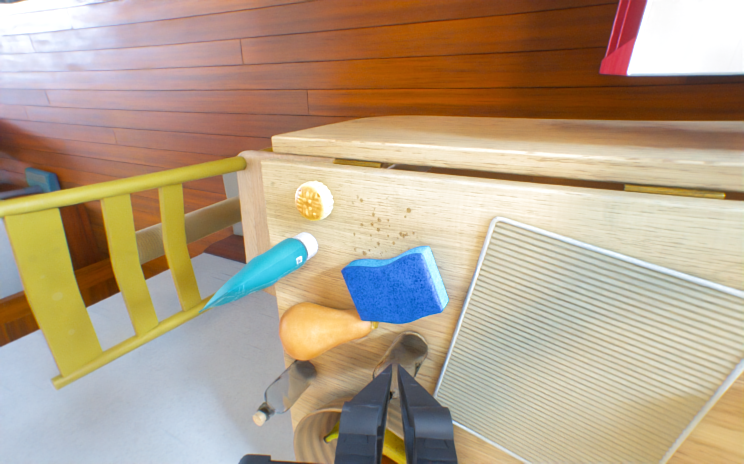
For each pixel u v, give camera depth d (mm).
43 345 1003
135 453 705
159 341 1005
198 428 750
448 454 182
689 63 280
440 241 380
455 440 458
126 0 1499
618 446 360
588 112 907
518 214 335
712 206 272
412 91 1087
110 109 1784
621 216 299
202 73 1439
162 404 808
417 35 1031
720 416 314
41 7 1761
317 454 529
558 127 488
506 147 361
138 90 1649
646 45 287
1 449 727
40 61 1911
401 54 1068
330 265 459
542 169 338
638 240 299
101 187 640
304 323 440
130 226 710
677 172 295
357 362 493
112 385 863
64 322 660
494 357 391
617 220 301
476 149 360
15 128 2263
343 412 198
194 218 1218
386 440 453
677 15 275
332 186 419
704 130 427
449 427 192
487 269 362
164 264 2006
